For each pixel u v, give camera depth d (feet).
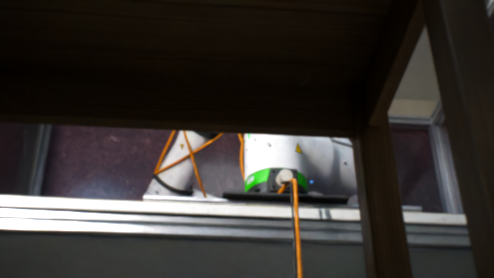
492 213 1.808
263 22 3.006
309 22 3.009
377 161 3.101
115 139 8.467
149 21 2.992
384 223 2.932
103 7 2.923
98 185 8.098
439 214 4.699
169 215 4.527
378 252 2.855
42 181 8.045
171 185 6.616
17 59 3.177
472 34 2.156
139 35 3.061
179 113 3.190
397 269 2.821
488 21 2.194
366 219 2.987
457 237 4.688
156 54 3.162
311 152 5.208
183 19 2.985
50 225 4.399
